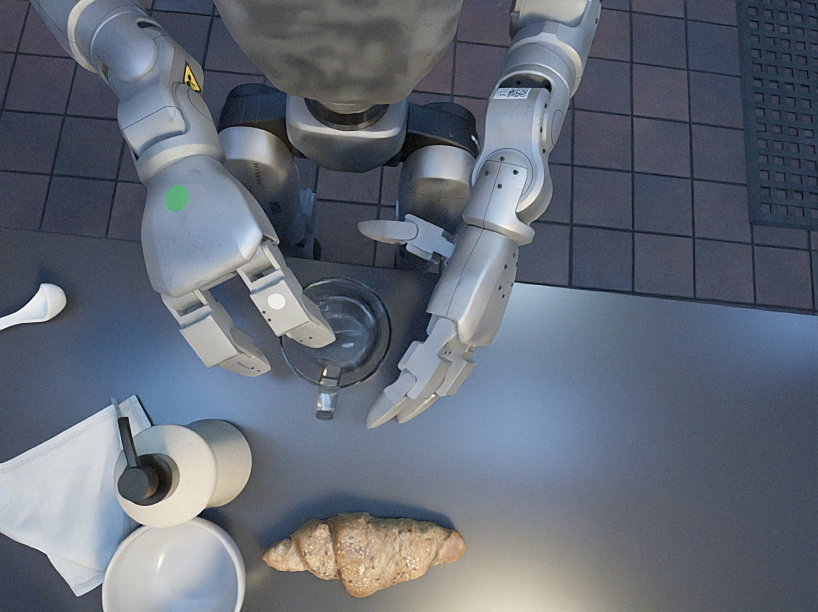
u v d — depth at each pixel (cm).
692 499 52.2
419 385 41.6
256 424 51.1
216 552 48.3
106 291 52.5
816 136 152.8
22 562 47.6
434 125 68.0
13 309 51.7
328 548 45.8
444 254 45.0
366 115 60.7
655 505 51.9
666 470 52.6
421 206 73.4
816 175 150.4
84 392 50.7
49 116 140.7
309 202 99.6
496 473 51.6
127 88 40.2
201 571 47.9
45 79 142.5
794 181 150.2
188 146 38.1
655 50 155.2
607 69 153.0
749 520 52.1
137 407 50.3
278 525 49.6
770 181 149.1
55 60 143.7
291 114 62.1
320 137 62.7
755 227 146.8
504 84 46.6
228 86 145.1
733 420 53.9
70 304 52.1
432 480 51.1
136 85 39.9
